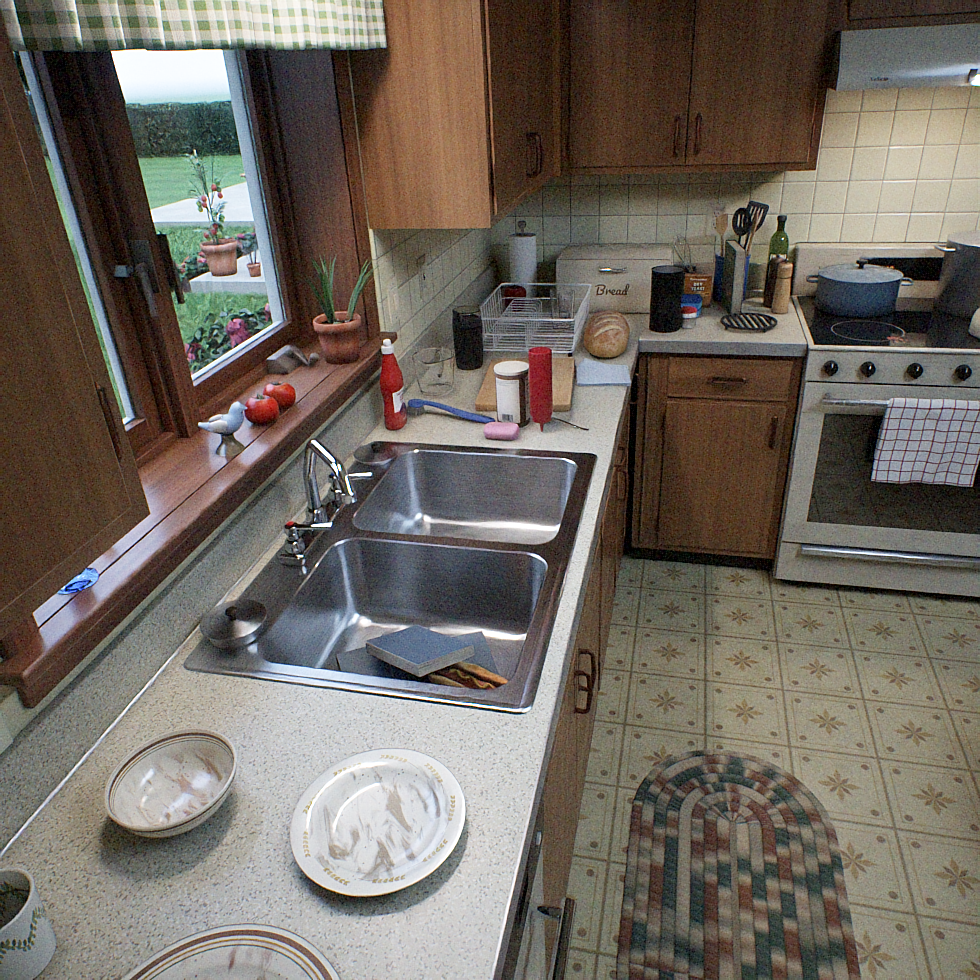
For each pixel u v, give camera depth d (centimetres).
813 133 241.6
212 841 94.7
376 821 95.5
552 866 141.9
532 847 103.0
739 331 254.7
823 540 267.9
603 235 300.2
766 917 176.2
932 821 196.8
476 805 97.5
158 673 121.5
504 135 190.4
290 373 180.1
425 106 178.1
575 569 141.2
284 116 176.7
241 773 103.7
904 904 178.3
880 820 197.7
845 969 165.5
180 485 133.3
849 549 266.5
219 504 129.9
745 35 233.4
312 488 151.2
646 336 254.7
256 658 123.6
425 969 80.1
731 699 236.8
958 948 169.1
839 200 276.3
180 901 88.1
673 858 190.2
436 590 154.6
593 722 210.0
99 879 91.0
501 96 185.0
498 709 111.3
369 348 193.3
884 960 167.7
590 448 184.3
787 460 264.1
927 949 169.2
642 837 195.7
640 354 258.2
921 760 213.5
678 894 182.0
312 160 180.0
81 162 124.8
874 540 263.7
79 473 62.2
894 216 274.8
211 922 85.7
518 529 187.9
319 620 147.1
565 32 244.6
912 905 178.0
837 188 274.7
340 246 188.4
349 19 150.6
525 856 94.0
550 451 183.0
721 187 282.9
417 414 207.1
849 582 274.4
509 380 189.0
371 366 198.7
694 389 258.6
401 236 214.5
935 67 215.4
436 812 95.5
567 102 253.8
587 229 300.5
